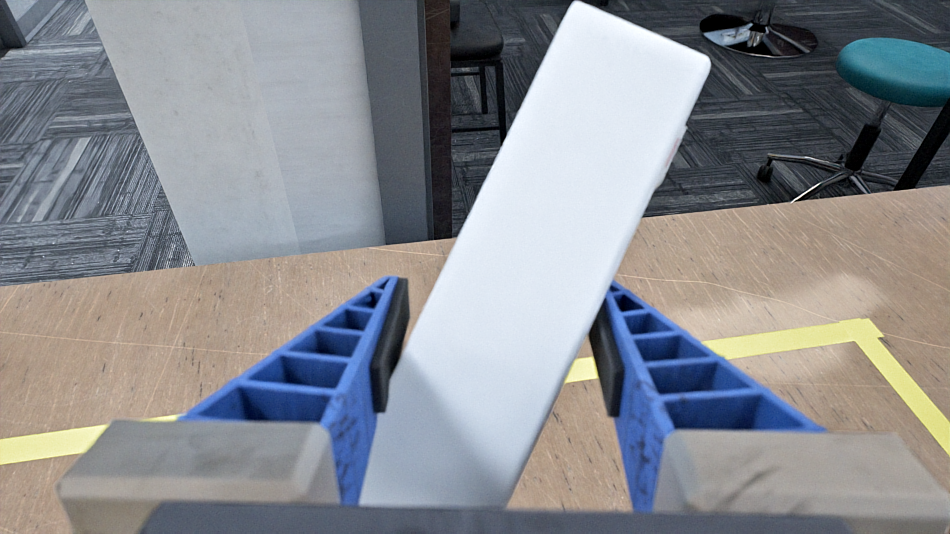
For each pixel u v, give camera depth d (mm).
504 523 50
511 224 106
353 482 87
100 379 509
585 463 461
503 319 105
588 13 110
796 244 655
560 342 105
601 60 108
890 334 563
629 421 93
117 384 506
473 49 1820
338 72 565
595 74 108
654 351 100
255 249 692
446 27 696
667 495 68
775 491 61
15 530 416
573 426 485
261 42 535
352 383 86
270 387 84
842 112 2494
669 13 3263
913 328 569
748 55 2880
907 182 1652
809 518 51
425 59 631
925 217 695
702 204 2013
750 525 50
